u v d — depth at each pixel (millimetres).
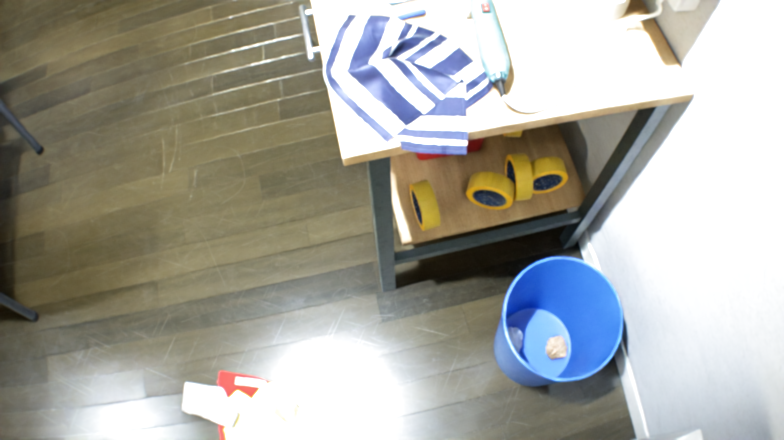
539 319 1505
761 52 683
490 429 1395
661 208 1103
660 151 1060
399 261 1365
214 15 1917
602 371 1450
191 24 1903
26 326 1464
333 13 933
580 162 1478
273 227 1602
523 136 1467
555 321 1503
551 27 924
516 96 869
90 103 1776
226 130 1725
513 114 856
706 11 789
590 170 1425
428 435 1389
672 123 991
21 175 1668
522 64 894
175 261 1559
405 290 1537
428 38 898
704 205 940
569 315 1445
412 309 1517
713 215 916
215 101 1768
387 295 1531
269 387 1410
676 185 1026
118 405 1391
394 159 1437
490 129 850
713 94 837
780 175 707
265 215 1616
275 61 1828
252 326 1492
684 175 989
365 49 901
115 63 1843
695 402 1061
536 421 1401
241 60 1832
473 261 1569
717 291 939
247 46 1855
